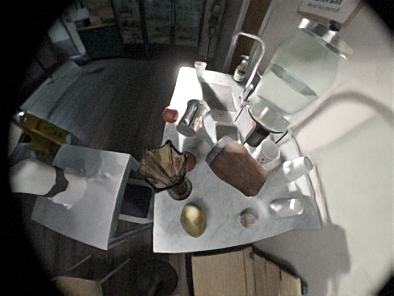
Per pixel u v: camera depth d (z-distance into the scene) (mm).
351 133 231
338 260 206
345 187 242
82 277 496
